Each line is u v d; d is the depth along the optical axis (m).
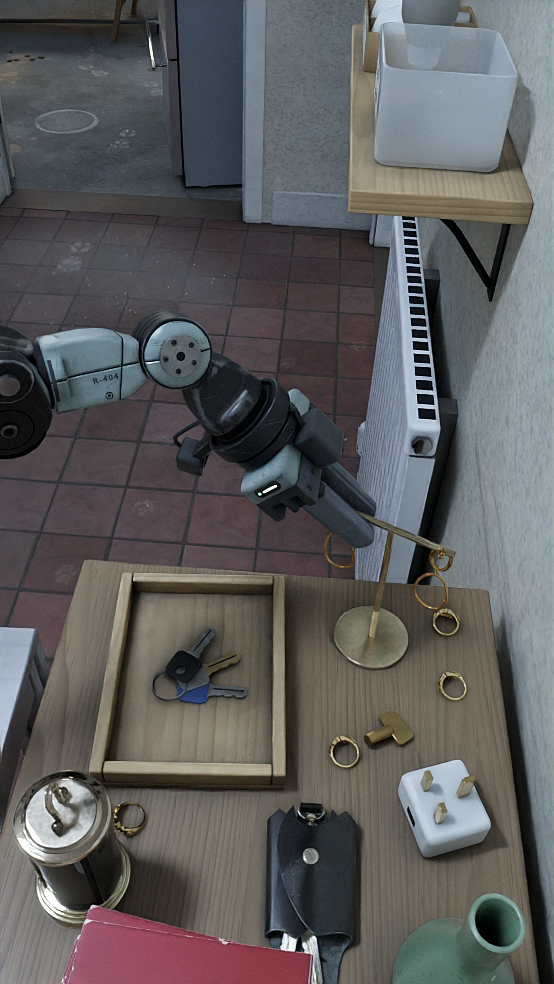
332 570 1.724
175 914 0.492
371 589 0.674
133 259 2.598
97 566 0.681
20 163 3.082
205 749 0.563
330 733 0.581
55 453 1.950
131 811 0.536
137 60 3.953
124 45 4.114
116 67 3.874
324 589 0.672
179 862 0.514
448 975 0.397
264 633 0.632
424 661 0.626
